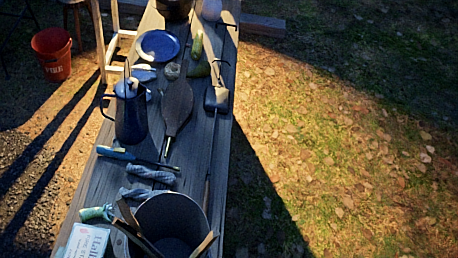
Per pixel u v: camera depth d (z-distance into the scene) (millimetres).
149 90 1564
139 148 1360
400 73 3115
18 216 2037
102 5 3399
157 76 1625
